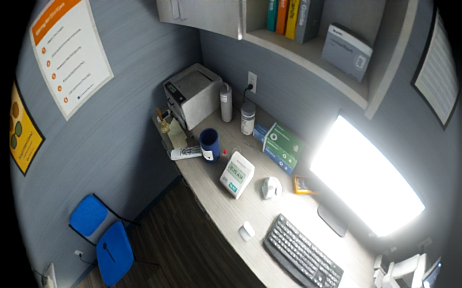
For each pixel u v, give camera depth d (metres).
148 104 0.981
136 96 0.870
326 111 0.577
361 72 0.227
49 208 0.396
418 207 0.194
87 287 0.746
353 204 0.482
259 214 0.654
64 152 0.498
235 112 1.052
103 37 0.508
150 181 1.328
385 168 0.309
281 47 0.315
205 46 1.067
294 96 0.688
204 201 0.693
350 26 0.324
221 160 0.827
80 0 0.279
